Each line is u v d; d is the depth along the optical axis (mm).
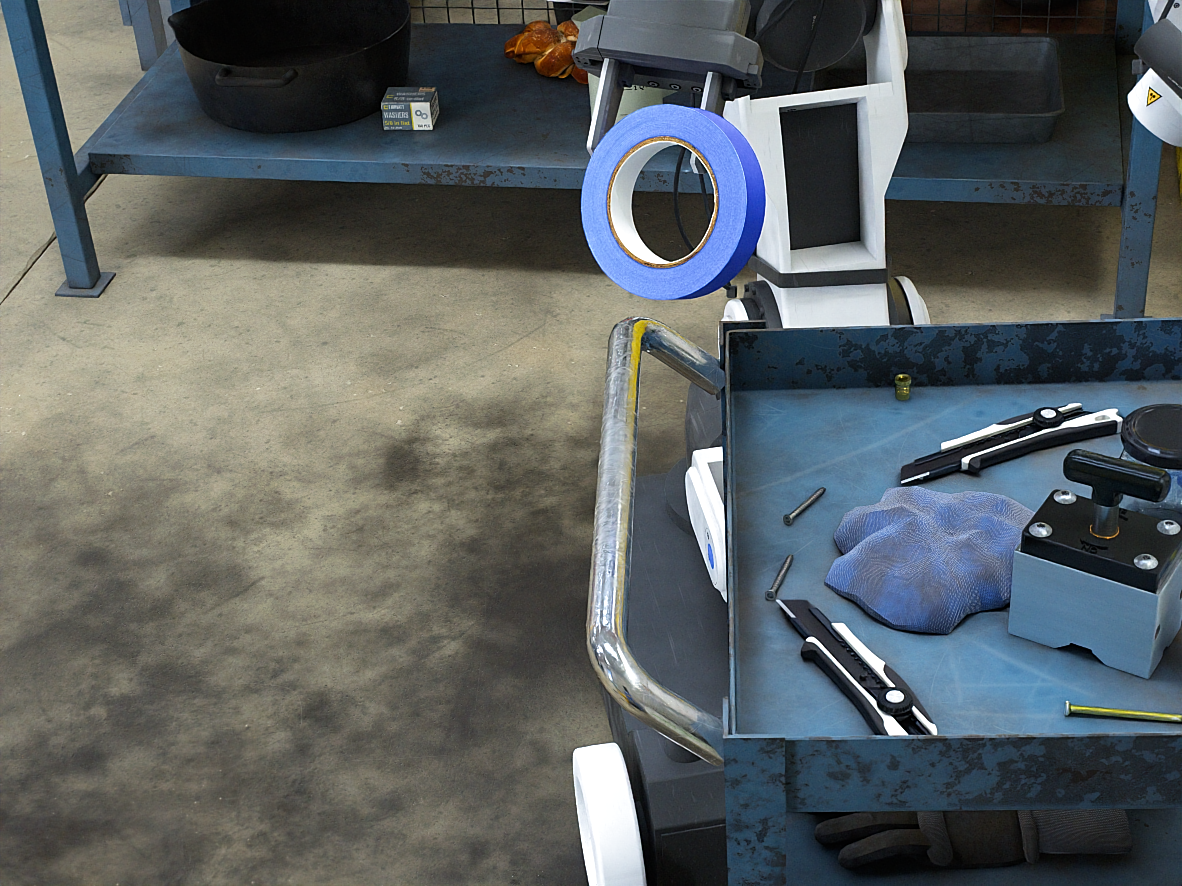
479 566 2735
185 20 3531
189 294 3405
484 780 2391
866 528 1357
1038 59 3398
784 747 1143
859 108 1885
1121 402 1504
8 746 2492
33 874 2309
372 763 2427
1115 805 1163
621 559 1230
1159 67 1506
